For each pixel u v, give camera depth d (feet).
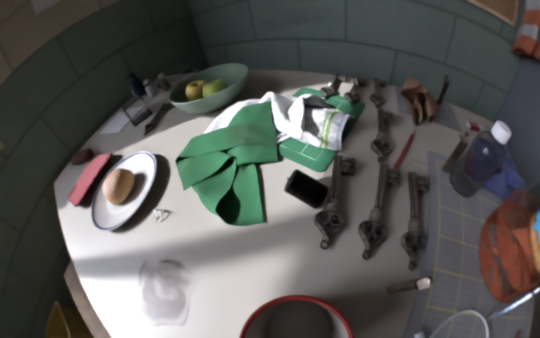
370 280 0.592
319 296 0.597
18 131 0.883
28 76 0.799
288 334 0.510
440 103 1.146
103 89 2.017
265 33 2.783
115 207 1.009
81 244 0.865
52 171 1.527
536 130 0.650
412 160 0.894
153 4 2.069
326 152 1.017
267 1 2.268
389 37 1.940
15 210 0.912
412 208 0.684
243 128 1.089
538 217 0.196
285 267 0.691
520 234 0.266
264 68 3.412
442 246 0.572
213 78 1.748
